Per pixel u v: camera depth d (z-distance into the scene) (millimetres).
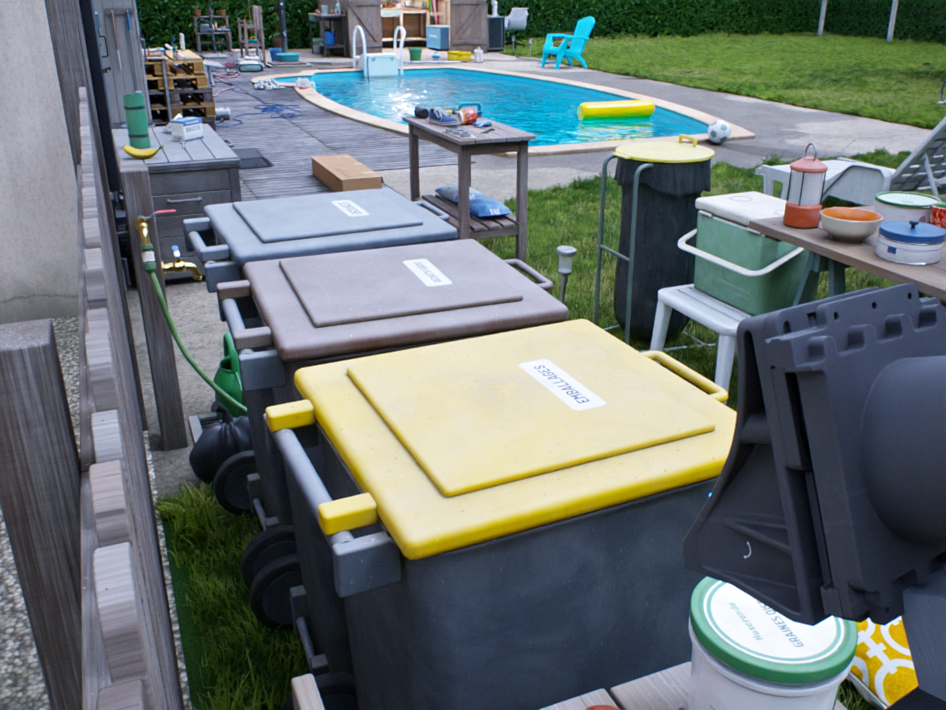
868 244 2452
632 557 1108
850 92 12193
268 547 2164
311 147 8215
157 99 9720
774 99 11451
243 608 2144
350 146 8271
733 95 12052
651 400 1186
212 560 2366
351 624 1394
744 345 284
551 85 13555
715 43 21520
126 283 3923
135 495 781
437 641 1028
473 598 1017
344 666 1747
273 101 11339
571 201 6279
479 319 1513
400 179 6935
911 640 276
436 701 1072
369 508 991
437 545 930
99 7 7592
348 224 2039
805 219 2586
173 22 19015
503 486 1008
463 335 1509
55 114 3803
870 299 278
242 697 1891
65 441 952
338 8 17568
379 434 1123
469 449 1063
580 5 22521
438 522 941
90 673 717
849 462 259
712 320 3076
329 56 18085
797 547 280
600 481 1018
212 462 2663
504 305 1567
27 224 3914
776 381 275
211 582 2291
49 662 1038
